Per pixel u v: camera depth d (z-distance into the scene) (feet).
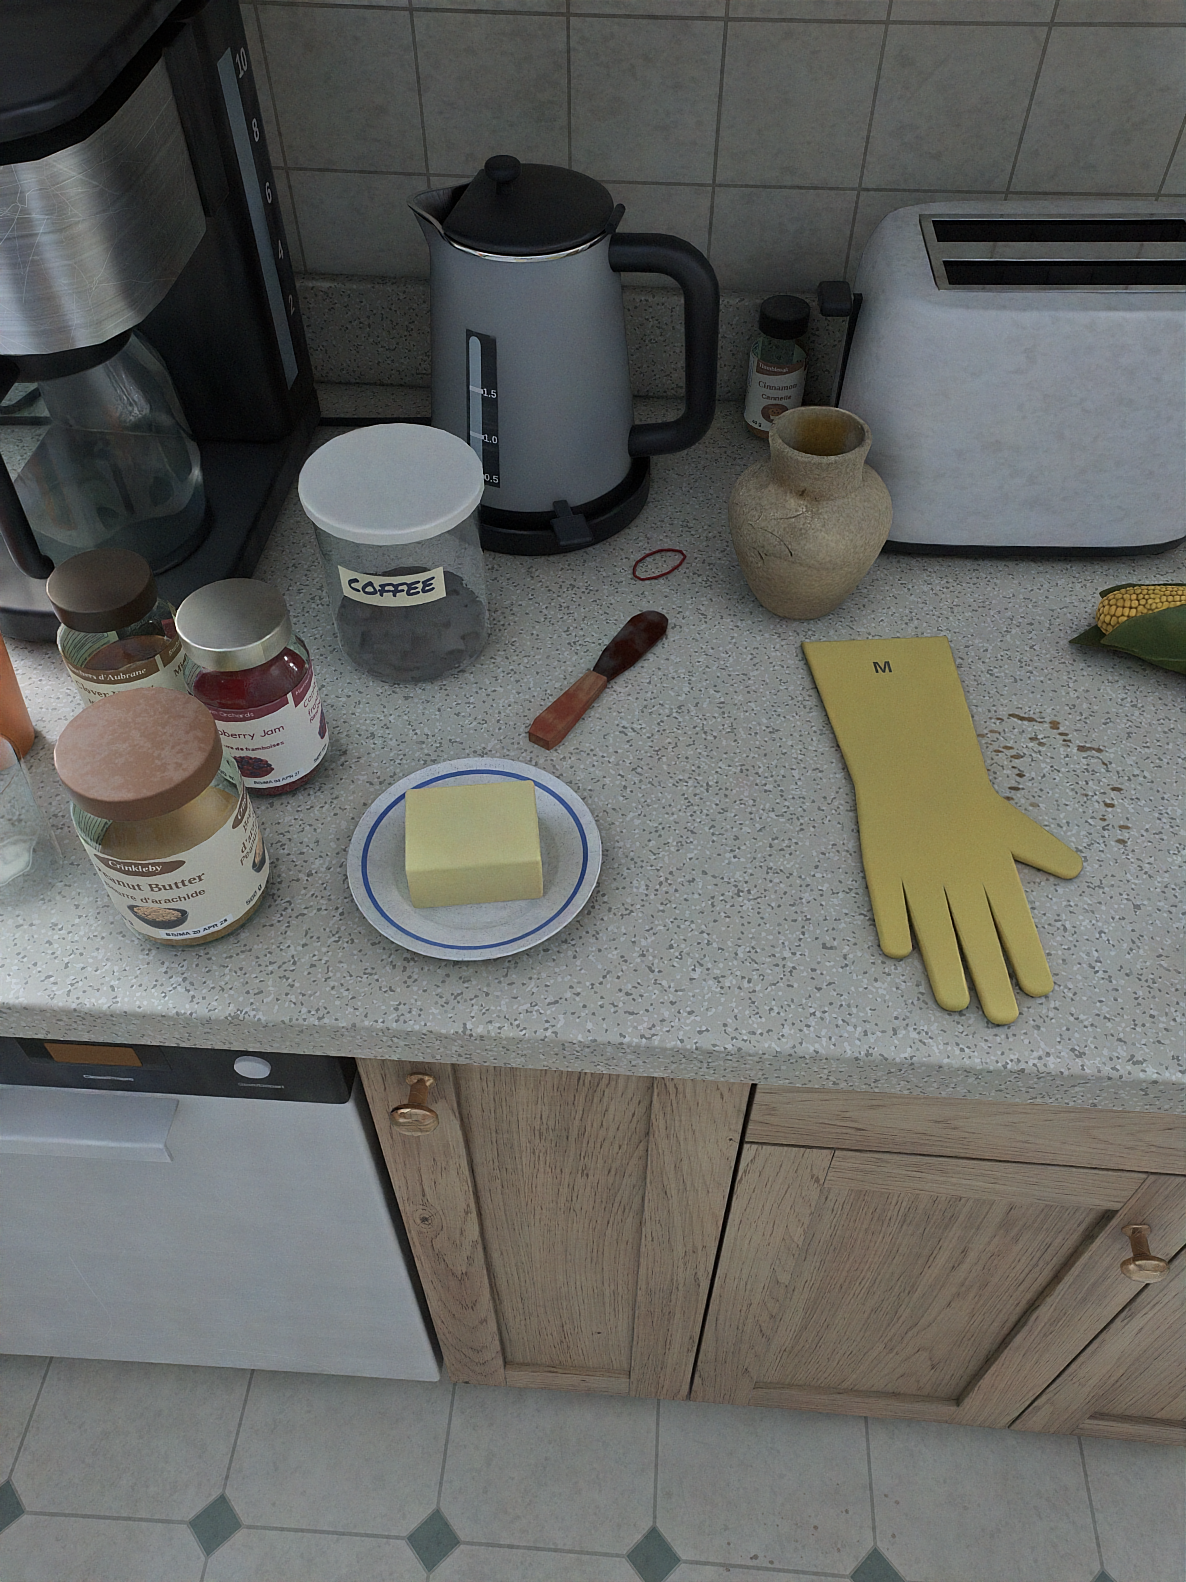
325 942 2.298
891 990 2.235
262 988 2.234
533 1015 2.199
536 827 2.288
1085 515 2.890
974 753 2.573
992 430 2.732
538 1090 2.636
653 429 2.984
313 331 3.386
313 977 2.249
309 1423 4.514
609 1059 2.215
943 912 2.315
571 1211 3.129
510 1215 3.178
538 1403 4.555
